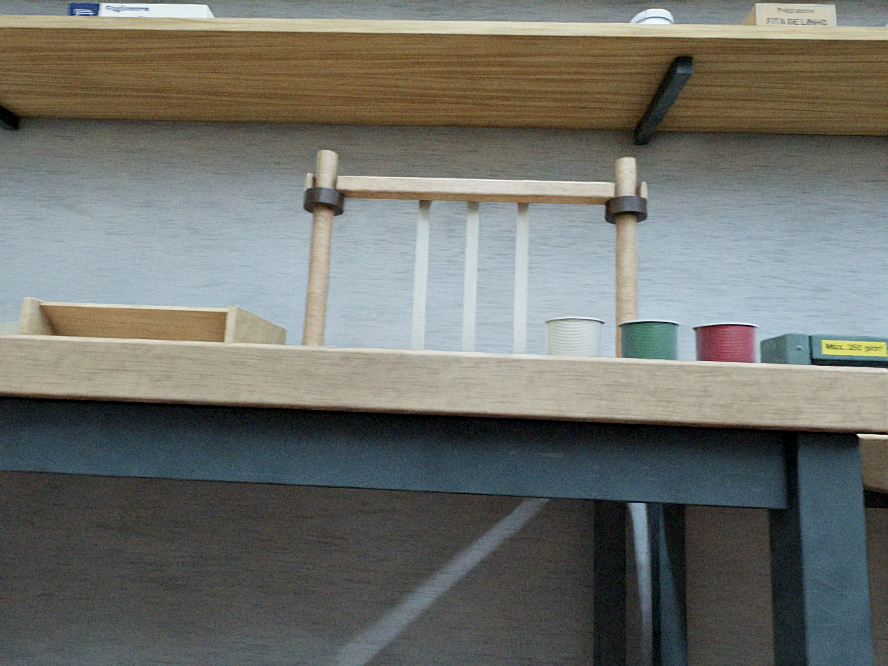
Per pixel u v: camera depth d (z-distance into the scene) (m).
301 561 0.948
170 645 0.935
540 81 0.902
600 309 0.994
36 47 0.871
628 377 0.341
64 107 1.046
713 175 1.024
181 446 0.375
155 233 1.046
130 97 1.002
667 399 0.339
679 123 1.008
